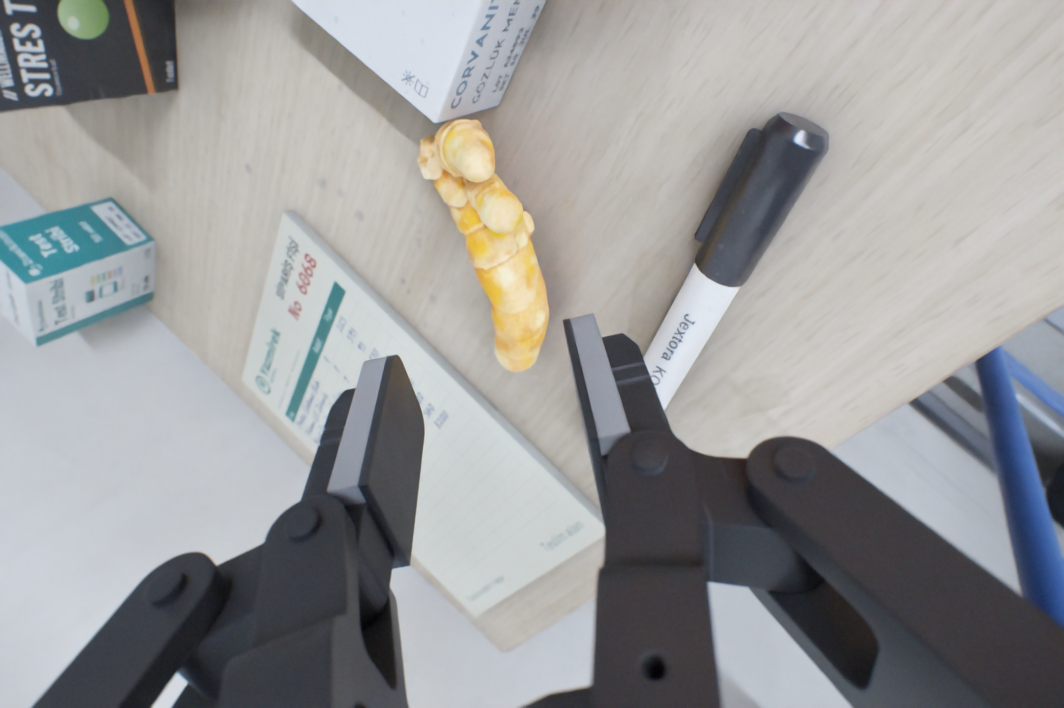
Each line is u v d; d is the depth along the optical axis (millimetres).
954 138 135
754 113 154
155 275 370
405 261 247
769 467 76
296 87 234
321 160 245
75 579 310
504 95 189
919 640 56
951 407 969
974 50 126
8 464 328
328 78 223
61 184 379
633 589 60
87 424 359
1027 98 126
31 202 435
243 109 256
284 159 257
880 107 139
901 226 148
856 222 153
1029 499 407
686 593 59
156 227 342
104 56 237
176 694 300
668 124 166
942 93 132
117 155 327
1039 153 129
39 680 281
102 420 364
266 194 275
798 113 149
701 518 77
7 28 205
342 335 286
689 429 212
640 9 156
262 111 250
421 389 273
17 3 203
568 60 173
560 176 192
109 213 345
